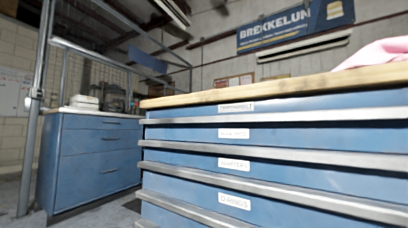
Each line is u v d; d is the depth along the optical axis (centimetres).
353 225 24.3
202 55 368.1
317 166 27.4
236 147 33.1
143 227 46.4
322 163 27.0
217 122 38.9
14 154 249.8
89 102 138.9
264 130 32.7
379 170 23.3
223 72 314.1
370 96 25.8
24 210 122.5
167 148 47.4
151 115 55.5
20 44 259.8
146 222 48.7
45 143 128.1
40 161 131.3
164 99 49.5
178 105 48.1
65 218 119.0
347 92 27.4
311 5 240.1
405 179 21.9
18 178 216.8
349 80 25.8
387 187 22.8
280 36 260.4
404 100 23.8
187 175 39.2
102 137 140.2
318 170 27.2
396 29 189.5
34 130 128.9
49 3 140.2
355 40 209.1
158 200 44.0
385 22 195.2
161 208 46.6
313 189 27.9
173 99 47.3
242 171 34.4
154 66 255.2
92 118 133.5
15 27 255.6
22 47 261.6
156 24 455.7
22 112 258.2
